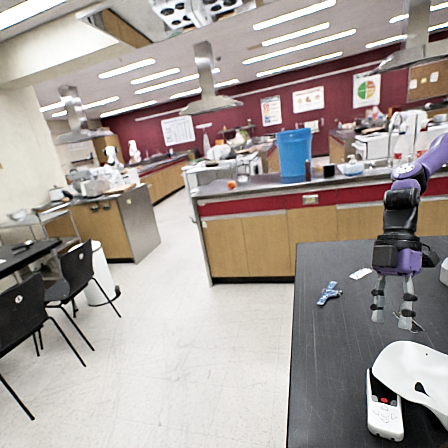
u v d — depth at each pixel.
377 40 7.070
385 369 0.520
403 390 0.489
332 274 0.924
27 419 1.742
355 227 2.218
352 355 0.608
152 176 6.980
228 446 1.370
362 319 0.704
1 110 3.569
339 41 6.341
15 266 2.221
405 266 0.465
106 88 6.372
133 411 1.653
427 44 3.567
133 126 11.202
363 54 8.261
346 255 1.024
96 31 2.854
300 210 2.293
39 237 3.979
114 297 2.980
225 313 2.384
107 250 3.803
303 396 0.540
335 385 0.549
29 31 3.059
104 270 2.864
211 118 10.214
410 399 0.462
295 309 0.792
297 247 1.165
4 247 2.782
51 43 3.038
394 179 0.522
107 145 10.903
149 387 1.798
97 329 2.512
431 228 2.063
